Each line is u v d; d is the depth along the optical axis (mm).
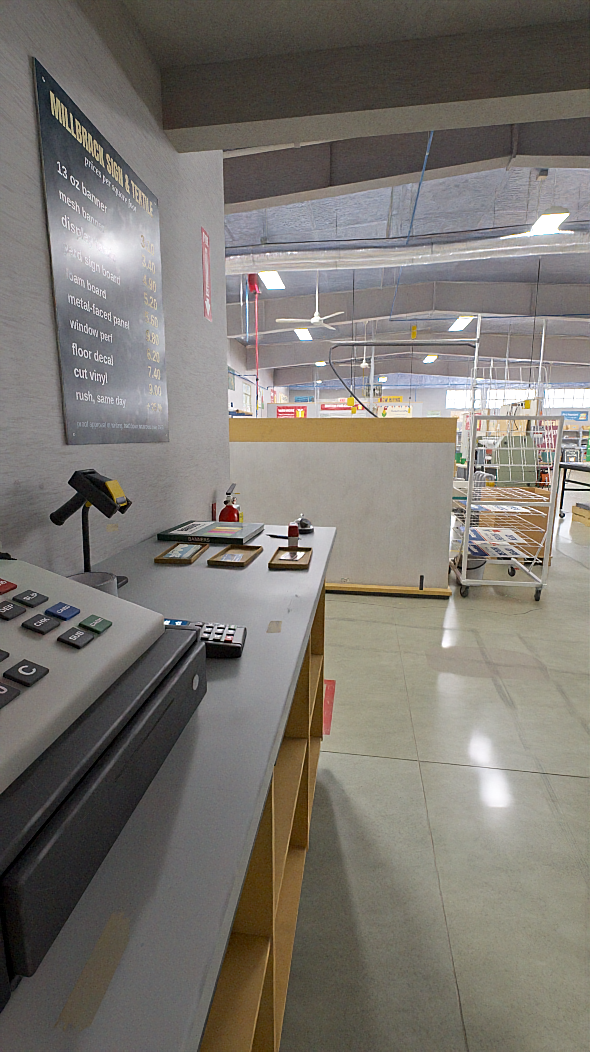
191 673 540
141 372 1473
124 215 1342
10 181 922
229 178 5008
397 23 1380
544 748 2031
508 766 1920
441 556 3904
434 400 22740
